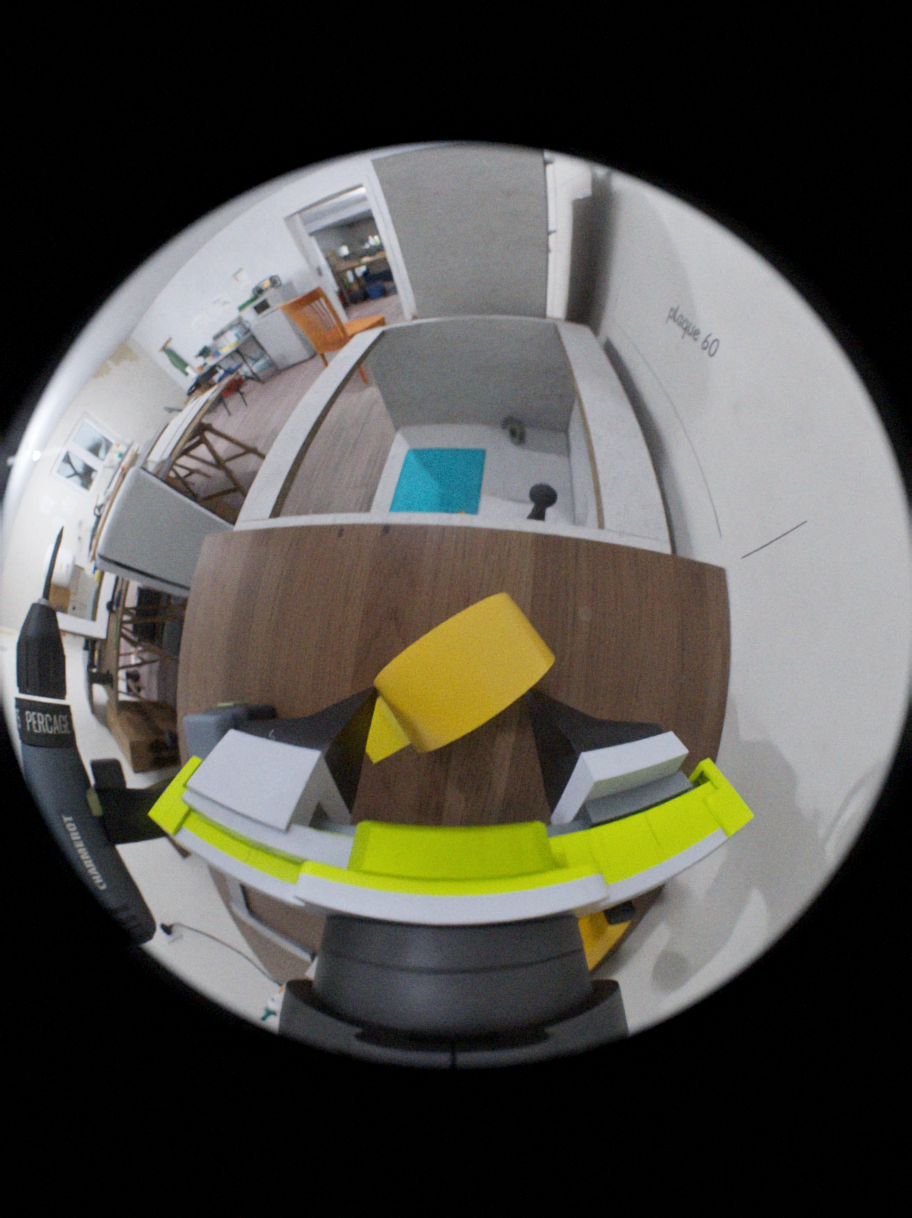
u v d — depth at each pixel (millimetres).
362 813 170
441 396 622
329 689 194
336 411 1544
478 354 470
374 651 196
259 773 51
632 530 225
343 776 76
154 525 485
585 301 371
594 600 183
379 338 399
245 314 1216
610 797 57
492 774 167
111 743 548
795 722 65
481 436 700
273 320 1234
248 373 2248
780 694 88
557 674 176
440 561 204
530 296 321
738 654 146
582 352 301
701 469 192
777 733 80
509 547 199
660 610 174
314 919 138
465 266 258
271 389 1908
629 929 95
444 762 173
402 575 205
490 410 656
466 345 446
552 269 541
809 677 62
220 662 215
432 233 163
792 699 74
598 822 50
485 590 195
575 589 186
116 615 543
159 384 1384
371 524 219
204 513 678
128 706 841
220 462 1076
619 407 262
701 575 173
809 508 60
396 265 1125
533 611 187
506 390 573
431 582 201
